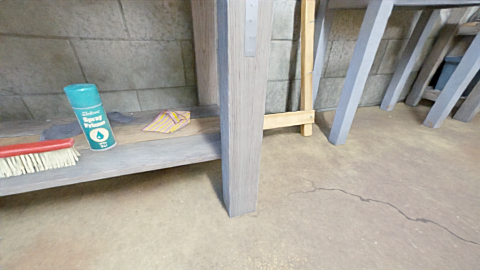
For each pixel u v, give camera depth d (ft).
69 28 2.526
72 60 2.684
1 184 1.525
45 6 2.388
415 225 2.010
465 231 1.986
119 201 2.161
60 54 2.621
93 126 1.795
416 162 2.925
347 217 2.059
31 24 2.427
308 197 2.281
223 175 1.988
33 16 2.401
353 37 3.803
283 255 1.706
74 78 2.783
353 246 1.795
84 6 2.472
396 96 4.492
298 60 3.686
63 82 2.769
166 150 1.951
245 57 1.274
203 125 2.432
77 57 2.698
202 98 2.970
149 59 2.939
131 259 1.650
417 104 5.058
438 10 3.707
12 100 2.714
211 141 2.117
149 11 2.671
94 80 2.857
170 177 2.509
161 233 1.851
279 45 3.435
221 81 1.493
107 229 1.876
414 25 4.107
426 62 4.577
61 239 1.795
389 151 3.158
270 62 3.538
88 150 1.919
